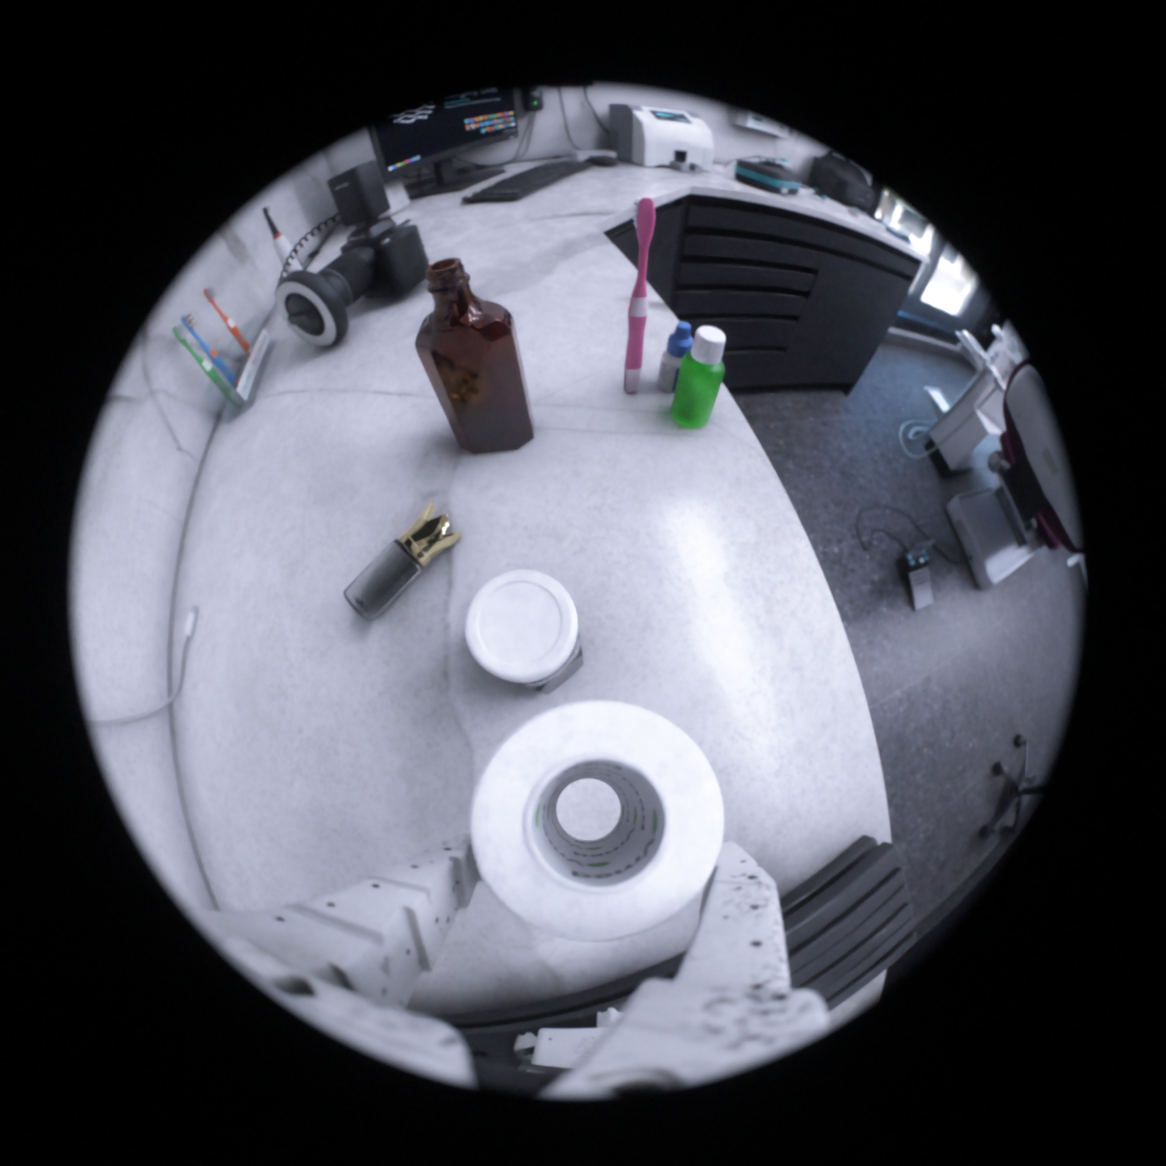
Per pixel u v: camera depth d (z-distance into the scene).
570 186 0.555
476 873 0.070
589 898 0.050
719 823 0.056
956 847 0.827
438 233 0.481
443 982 0.169
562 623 0.167
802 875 0.186
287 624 0.257
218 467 0.324
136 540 0.216
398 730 0.231
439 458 0.296
